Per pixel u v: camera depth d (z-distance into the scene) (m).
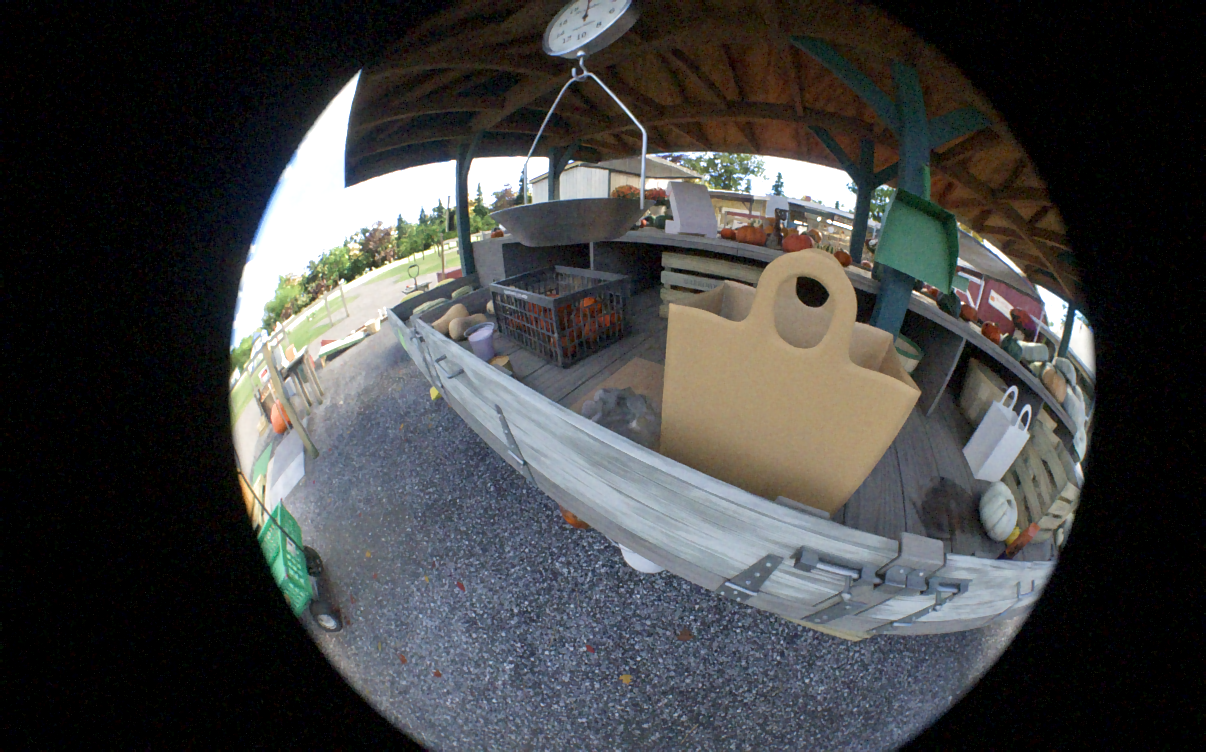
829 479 0.319
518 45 0.493
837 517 0.449
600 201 0.339
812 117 0.909
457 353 0.491
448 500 1.134
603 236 0.423
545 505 1.243
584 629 0.757
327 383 1.770
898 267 0.479
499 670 0.497
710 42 0.392
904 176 0.381
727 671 0.617
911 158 0.328
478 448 1.489
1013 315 1.584
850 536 0.211
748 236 0.917
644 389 0.794
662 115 1.314
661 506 0.333
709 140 2.004
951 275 0.384
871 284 0.667
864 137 0.812
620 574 0.989
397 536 0.834
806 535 0.230
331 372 2.003
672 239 0.951
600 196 5.657
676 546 0.379
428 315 1.017
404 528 0.891
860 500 0.476
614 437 0.328
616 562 1.038
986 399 0.563
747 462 0.388
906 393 0.212
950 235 0.345
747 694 0.509
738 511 0.262
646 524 0.386
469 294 1.206
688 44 0.421
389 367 2.199
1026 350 0.516
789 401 0.301
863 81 0.252
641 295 1.563
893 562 0.185
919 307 0.596
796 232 1.148
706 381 0.368
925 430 0.662
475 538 1.002
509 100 0.749
